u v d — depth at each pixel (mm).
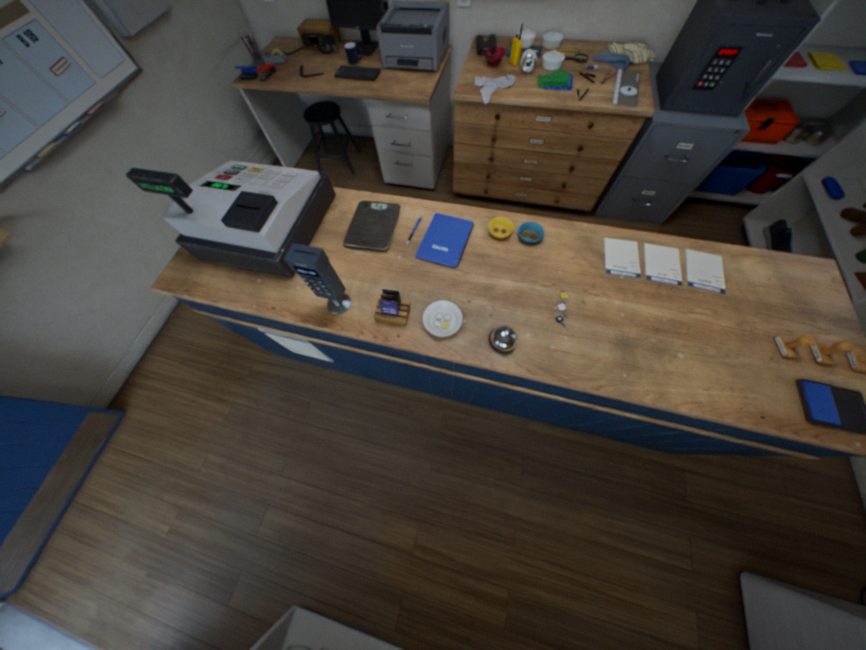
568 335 861
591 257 973
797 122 1663
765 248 1893
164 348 1949
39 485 1434
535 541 1383
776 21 1219
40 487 1438
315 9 2013
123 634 1325
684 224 2122
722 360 802
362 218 1088
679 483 1445
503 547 1380
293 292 987
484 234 1042
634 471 1480
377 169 2583
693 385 779
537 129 1711
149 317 1940
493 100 1610
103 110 1457
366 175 2559
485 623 1269
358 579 1362
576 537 1379
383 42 1775
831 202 1568
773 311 853
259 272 1032
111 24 1474
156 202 1843
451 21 1891
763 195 2083
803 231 1878
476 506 1458
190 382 1834
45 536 1487
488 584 1325
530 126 1706
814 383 748
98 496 1582
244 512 1509
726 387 771
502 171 2015
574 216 2217
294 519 1482
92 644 1315
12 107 1221
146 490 1581
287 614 1210
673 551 1333
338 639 1212
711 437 954
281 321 975
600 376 804
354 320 926
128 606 1368
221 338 1955
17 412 1320
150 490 1580
